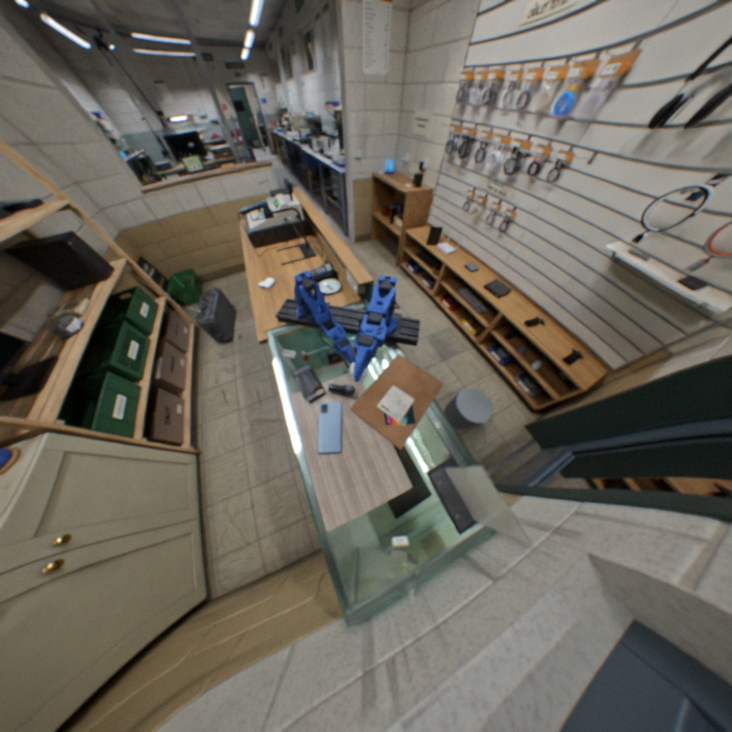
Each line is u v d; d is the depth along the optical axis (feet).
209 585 3.269
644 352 3.216
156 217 5.830
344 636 1.211
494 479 4.309
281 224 3.995
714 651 0.595
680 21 2.057
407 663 0.844
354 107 5.724
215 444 4.698
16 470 1.760
